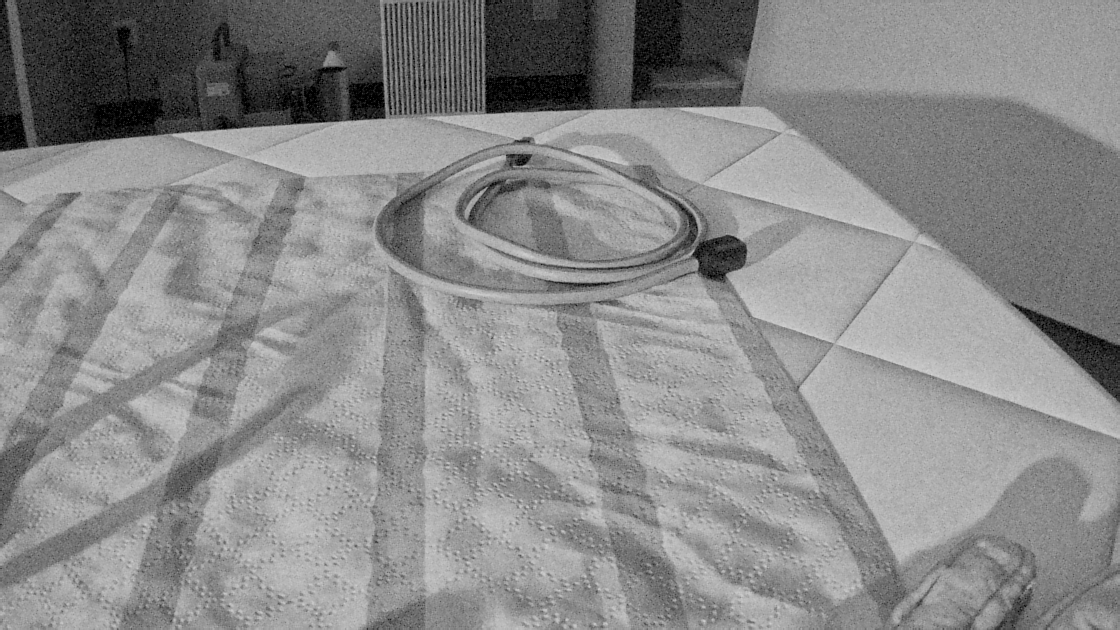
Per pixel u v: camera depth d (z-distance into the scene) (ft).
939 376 1.051
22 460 0.876
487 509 0.843
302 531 0.809
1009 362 1.079
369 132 1.827
